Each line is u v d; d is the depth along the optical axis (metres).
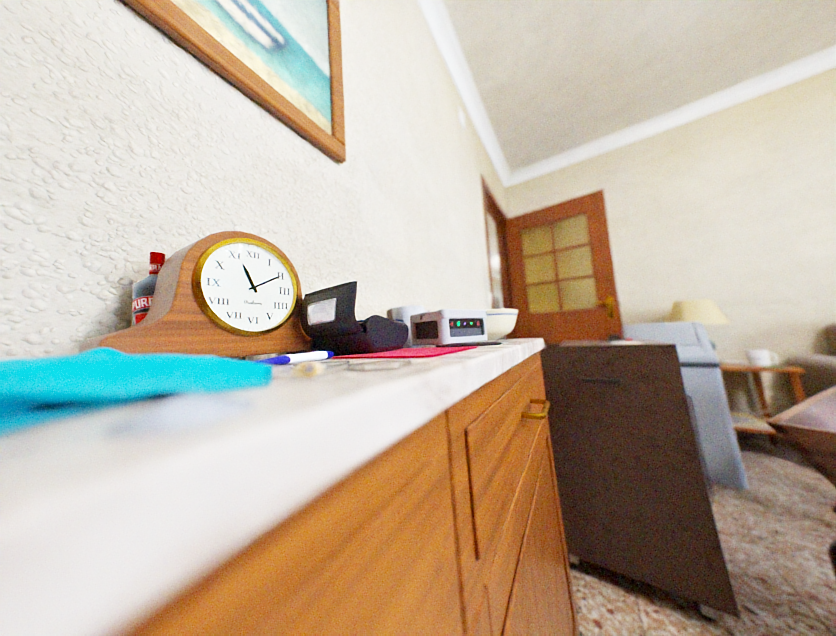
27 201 0.322
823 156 1.957
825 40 1.883
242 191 0.518
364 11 0.951
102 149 0.374
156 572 0.061
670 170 2.324
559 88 1.970
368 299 0.796
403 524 0.146
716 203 2.176
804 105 2.016
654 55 1.818
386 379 0.156
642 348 0.904
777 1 1.625
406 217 1.048
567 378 1.007
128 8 0.420
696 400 1.514
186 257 0.311
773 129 2.072
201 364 0.181
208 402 0.098
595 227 2.374
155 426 0.084
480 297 1.790
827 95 1.975
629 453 0.908
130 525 0.058
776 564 1.021
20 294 0.310
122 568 0.057
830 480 0.780
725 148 2.179
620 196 2.480
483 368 0.270
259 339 0.368
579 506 0.970
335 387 0.139
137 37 0.422
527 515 0.432
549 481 0.634
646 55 1.811
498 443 0.311
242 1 0.554
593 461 0.955
